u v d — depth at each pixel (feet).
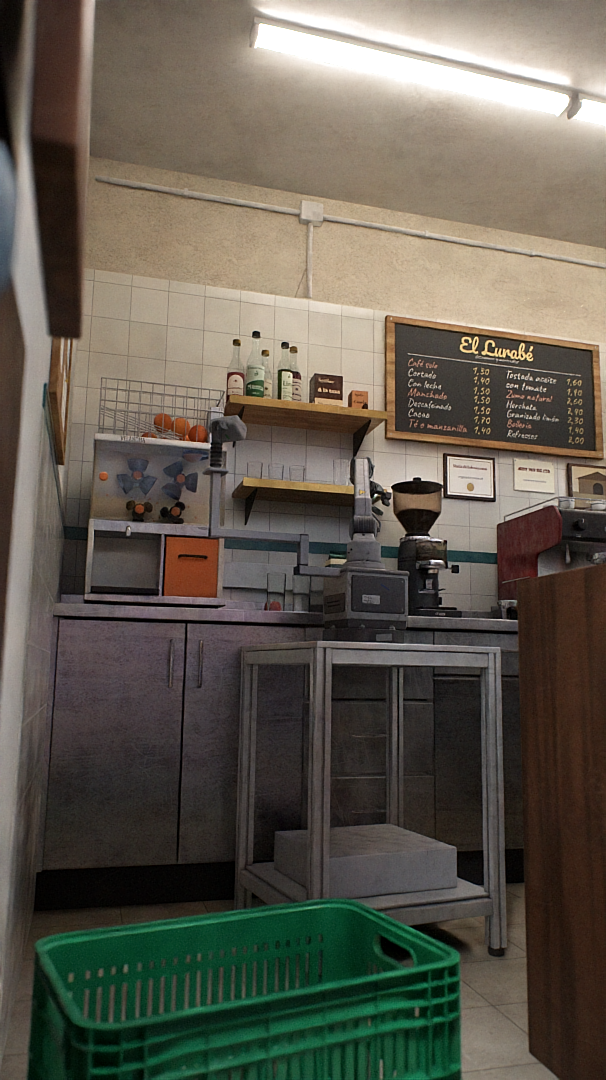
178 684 8.127
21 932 5.865
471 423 11.595
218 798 8.065
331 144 10.429
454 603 11.175
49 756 7.761
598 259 12.780
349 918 4.585
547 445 11.885
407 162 10.769
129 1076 3.994
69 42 1.819
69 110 1.795
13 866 4.690
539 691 5.036
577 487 11.939
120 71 9.219
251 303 11.031
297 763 8.332
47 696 7.765
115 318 10.483
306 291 11.312
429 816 8.630
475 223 12.194
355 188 11.366
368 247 11.687
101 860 7.685
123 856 7.743
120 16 8.443
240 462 10.646
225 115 9.919
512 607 9.451
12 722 4.191
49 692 7.786
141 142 10.454
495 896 6.640
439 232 12.053
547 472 11.869
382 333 11.507
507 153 10.547
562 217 11.994
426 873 6.757
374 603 7.232
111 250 10.634
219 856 7.983
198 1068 3.111
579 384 12.202
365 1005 3.485
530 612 5.193
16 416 2.571
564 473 11.978
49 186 1.934
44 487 5.421
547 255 12.431
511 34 8.590
